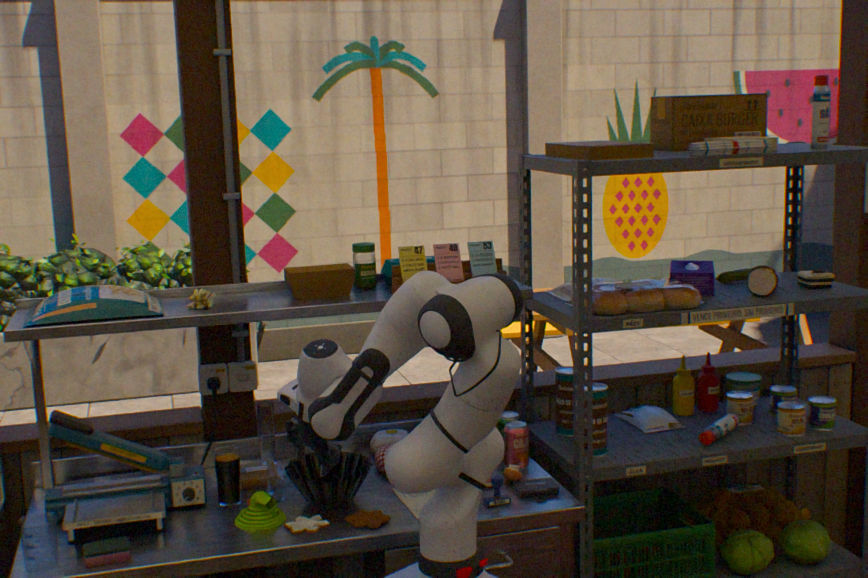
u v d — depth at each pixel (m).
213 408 2.876
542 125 7.750
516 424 2.746
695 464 2.769
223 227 2.805
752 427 2.984
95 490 2.516
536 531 2.477
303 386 2.126
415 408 3.022
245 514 2.458
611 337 8.008
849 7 3.300
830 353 3.386
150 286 6.639
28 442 2.753
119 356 6.645
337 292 2.692
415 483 1.912
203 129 2.751
